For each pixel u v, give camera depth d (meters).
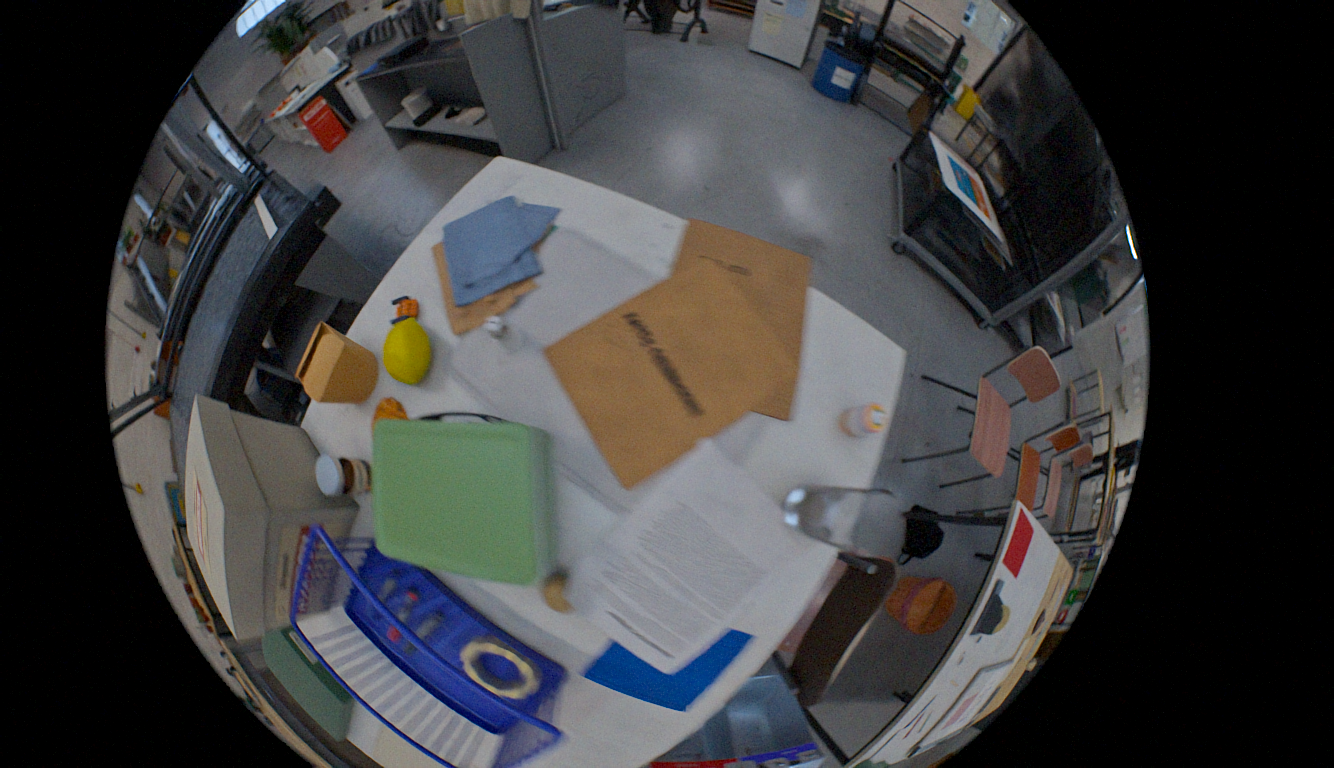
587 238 0.481
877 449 0.370
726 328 0.421
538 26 0.952
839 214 1.619
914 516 0.957
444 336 0.440
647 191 1.659
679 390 0.398
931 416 1.218
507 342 0.401
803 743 0.277
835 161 1.796
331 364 0.322
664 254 0.472
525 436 0.302
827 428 0.385
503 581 0.255
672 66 2.257
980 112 1.450
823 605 0.522
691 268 0.453
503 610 0.319
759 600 0.317
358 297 1.115
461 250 0.453
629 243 0.479
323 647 0.238
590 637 0.308
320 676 0.172
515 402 0.405
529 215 0.495
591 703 0.265
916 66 1.303
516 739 0.179
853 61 1.621
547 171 0.541
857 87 1.992
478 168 1.799
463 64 1.311
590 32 1.300
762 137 1.849
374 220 1.727
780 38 2.110
